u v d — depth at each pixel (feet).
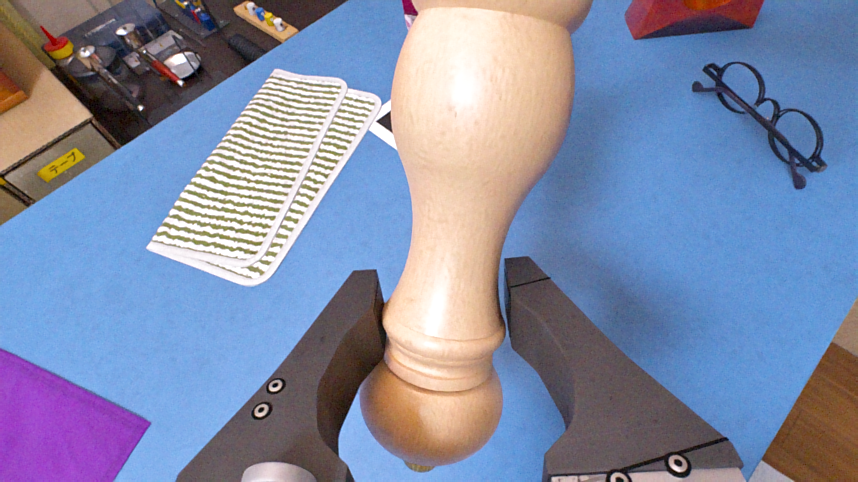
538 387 1.027
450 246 0.463
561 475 0.331
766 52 1.495
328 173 1.408
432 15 0.394
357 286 0.516
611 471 0.326
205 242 1.311
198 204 1.379
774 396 0.968
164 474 1.012
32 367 1.175
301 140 1.484
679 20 1.527
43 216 1.448
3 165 1.881
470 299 0.482
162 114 2.441
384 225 1.296
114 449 1.045
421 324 0.484
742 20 1.532
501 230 0.471
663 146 1.340
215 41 2.786
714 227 1.187
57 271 1.330
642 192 1.265
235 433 0.382
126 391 1.121
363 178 1.394
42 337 1.222
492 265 0.488
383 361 0.551
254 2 2.967
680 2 1.469
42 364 1.181
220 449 0.372
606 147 1.360
